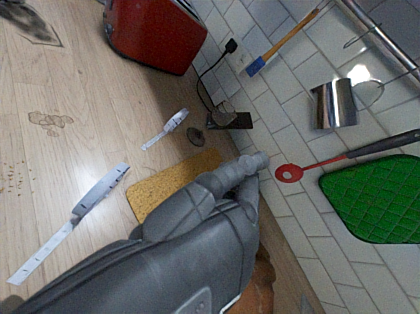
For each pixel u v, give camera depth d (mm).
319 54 374
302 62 402
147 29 340
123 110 308
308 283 472
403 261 330
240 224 59
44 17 287
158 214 56
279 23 423
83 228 185
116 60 364
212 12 568
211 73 615
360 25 322
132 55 382
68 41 298
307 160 427
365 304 386
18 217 156
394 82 302
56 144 206
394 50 273
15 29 241
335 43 352
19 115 194
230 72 554
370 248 364
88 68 299
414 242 279
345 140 365
